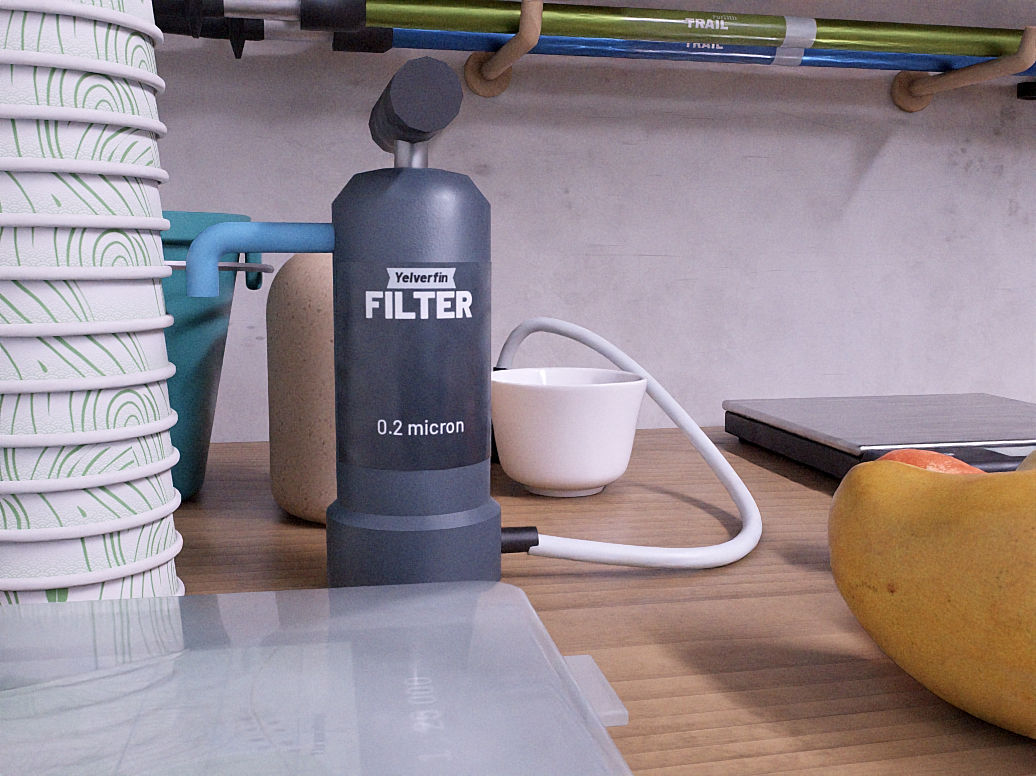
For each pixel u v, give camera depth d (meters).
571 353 0.739
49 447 0.329
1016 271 0.805
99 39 0.324
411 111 0.331
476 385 0.369
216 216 0.491
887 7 0.755
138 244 0.343
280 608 0.371
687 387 0.761
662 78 0.727
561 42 0.658
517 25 0.599
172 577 0.373
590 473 0.527
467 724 0.251
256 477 0.584
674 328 0.753
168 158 0.666
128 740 0.242
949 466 0.398
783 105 0.748
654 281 0.745
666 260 0.745
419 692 0.269
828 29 0.637
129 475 0.342
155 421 0.353
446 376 0.359
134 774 0.226
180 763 0.231
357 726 0.250
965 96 0.777
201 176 0.672
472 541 0.369
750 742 0.271
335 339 0.373
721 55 0.683
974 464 0.513
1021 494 0.258
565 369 0.592
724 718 0.285
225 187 0.676
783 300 0.768
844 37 0.640
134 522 0.345
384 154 0.694
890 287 0.784
